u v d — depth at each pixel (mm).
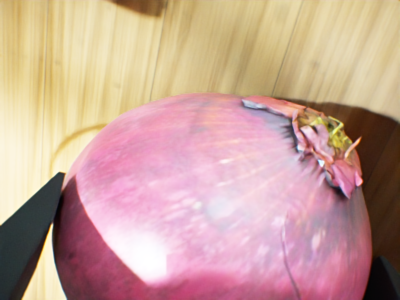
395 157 160
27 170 202
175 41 158
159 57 162
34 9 165
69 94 178
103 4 158
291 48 150
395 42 142
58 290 237
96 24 162
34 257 107
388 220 172
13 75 180
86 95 177
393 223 172
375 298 139
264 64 155
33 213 111
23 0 164
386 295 135
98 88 174
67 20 164
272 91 159
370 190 168
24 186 207
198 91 165
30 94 183
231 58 156
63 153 193
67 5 161
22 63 177
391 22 139
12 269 97
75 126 185
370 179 166
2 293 92
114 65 168
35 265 117
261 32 150
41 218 111
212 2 149
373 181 166
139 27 159
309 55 150
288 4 144
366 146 160
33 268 115
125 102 174
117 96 174
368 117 155
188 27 155
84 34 165
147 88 169
